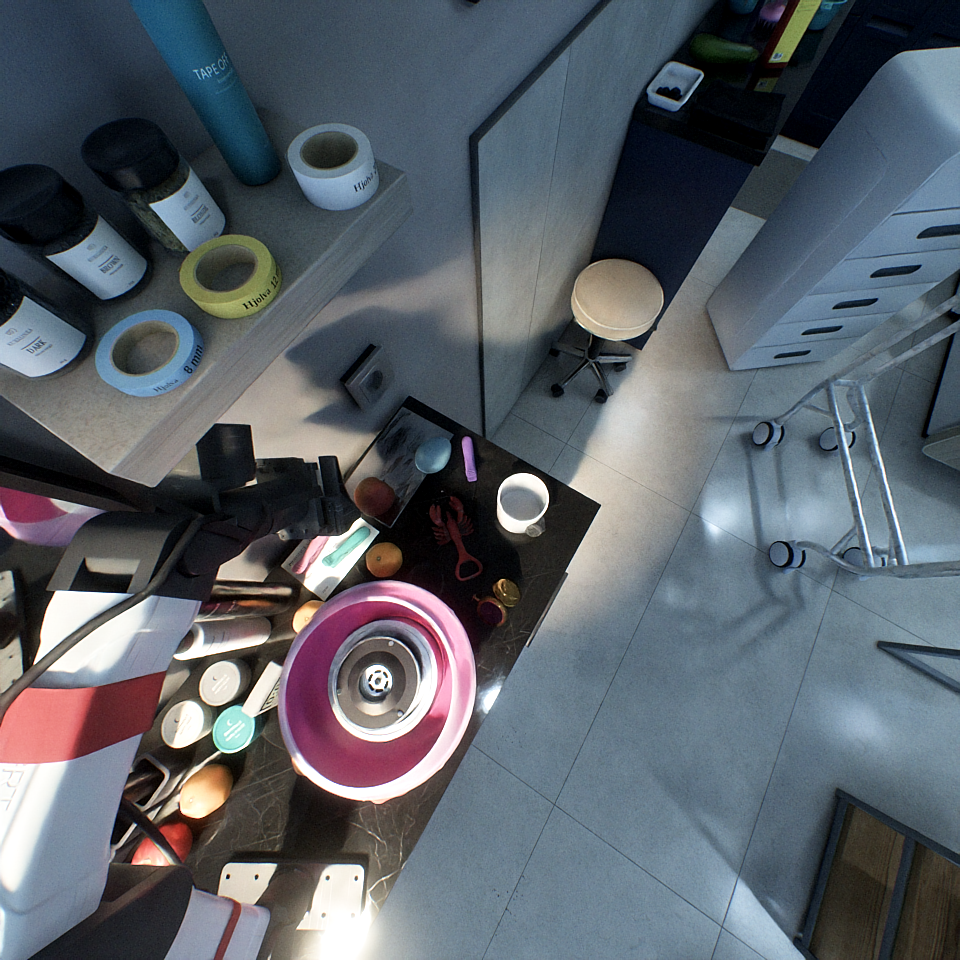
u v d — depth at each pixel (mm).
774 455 1545
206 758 535
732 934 1084
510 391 1434
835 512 1471
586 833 1156
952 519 1463
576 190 943
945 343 1717
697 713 1257
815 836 1155
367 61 342
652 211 1183
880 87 961
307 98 315
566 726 1244
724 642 1325
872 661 1307
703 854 1141
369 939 1079
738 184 1013
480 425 1345
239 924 346
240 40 260
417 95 407
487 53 463
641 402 1620
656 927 1088
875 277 1195
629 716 1254
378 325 552
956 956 879
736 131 946
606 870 1128
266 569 627
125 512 265
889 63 943
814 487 1503
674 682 1285
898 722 1250
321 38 301
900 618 1350
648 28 816
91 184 234
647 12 771
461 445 686
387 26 341
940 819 1168
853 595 1375
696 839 1152
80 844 205
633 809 1175
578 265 1344
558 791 1189
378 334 563
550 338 1564
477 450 683
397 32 352
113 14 209
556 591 710
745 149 943
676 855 1140
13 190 186
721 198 1059
